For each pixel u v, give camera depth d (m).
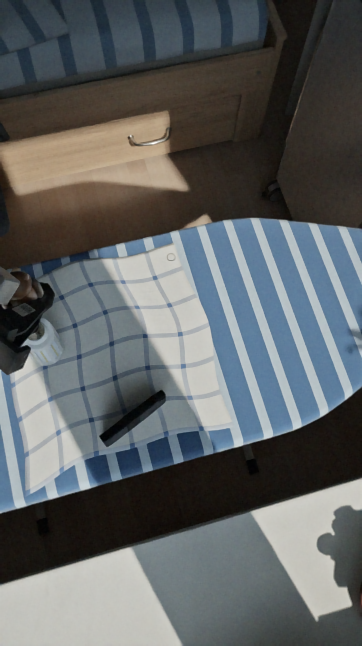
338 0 1.254
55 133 1.761
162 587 0.783
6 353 0.520
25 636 0.758
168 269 0.912
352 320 0.893
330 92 1.394
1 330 0.530
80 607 0.772
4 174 1.873
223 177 2.008
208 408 0.838
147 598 0.778
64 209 1.945
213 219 1.950
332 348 0.877
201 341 0.873
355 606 0.783
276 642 0.765
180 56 1.662
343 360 0.871
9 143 1.746
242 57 1.679
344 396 0.854
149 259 0.916
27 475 0.798
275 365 0.864
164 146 1.966
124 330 0.875
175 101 1.771
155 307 0.889
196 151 2.041
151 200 1.967
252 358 0.867
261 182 2.006
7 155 1.793
